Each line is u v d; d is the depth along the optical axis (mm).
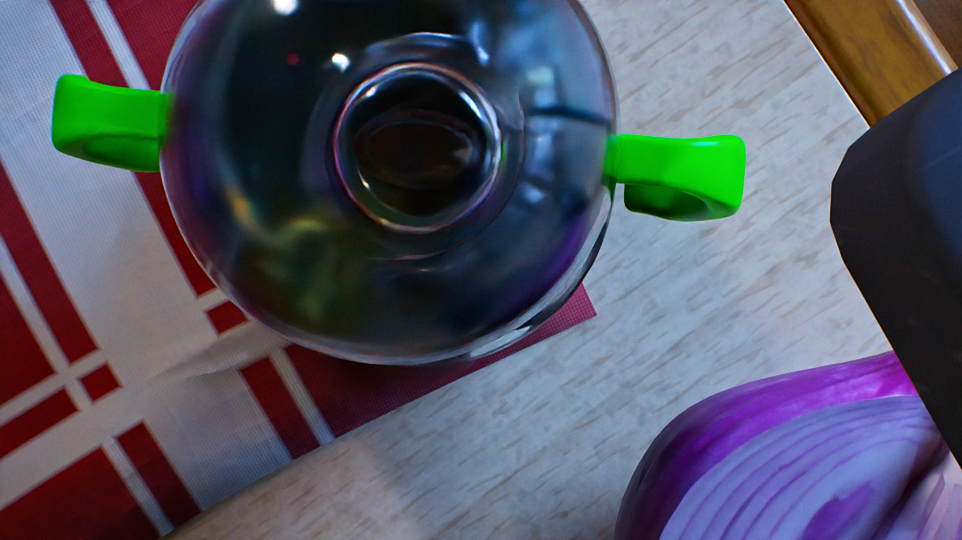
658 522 363
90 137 344
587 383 419
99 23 417
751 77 418
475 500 419
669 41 418
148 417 418
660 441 379
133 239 417
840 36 418
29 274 417
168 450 418
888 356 379
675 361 419
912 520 374
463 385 418
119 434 418
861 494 373
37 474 418
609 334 418
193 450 418
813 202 418
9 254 417
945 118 174
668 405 419
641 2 418
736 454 360
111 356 417
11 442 418
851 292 418
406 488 419
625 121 418
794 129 418
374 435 419
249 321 417
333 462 419
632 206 390
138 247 417
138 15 417
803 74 418
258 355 418
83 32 417
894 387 369
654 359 419
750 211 418
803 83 418
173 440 418
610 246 418
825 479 369
